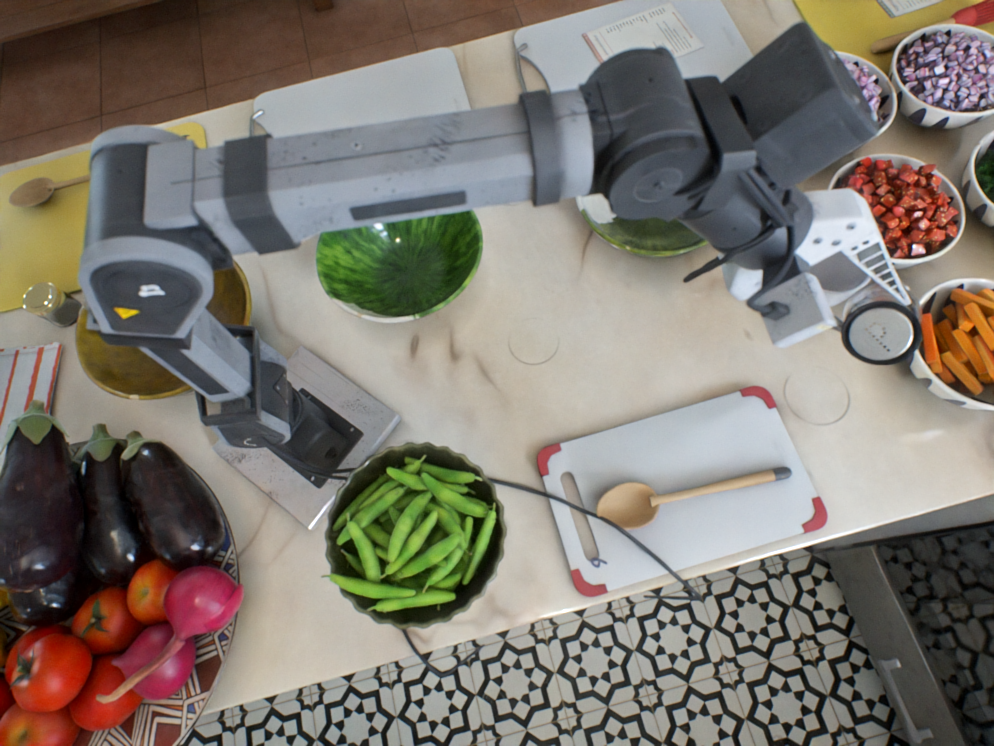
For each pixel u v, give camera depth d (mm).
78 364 776
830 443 661
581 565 629
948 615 1020
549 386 712
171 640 550
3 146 2224
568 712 1421
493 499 546
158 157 304
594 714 1415
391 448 569
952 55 731
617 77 308
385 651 624
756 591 1479
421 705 1452
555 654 1467
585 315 741
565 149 300
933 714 1140
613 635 1471
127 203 296
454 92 876
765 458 652
